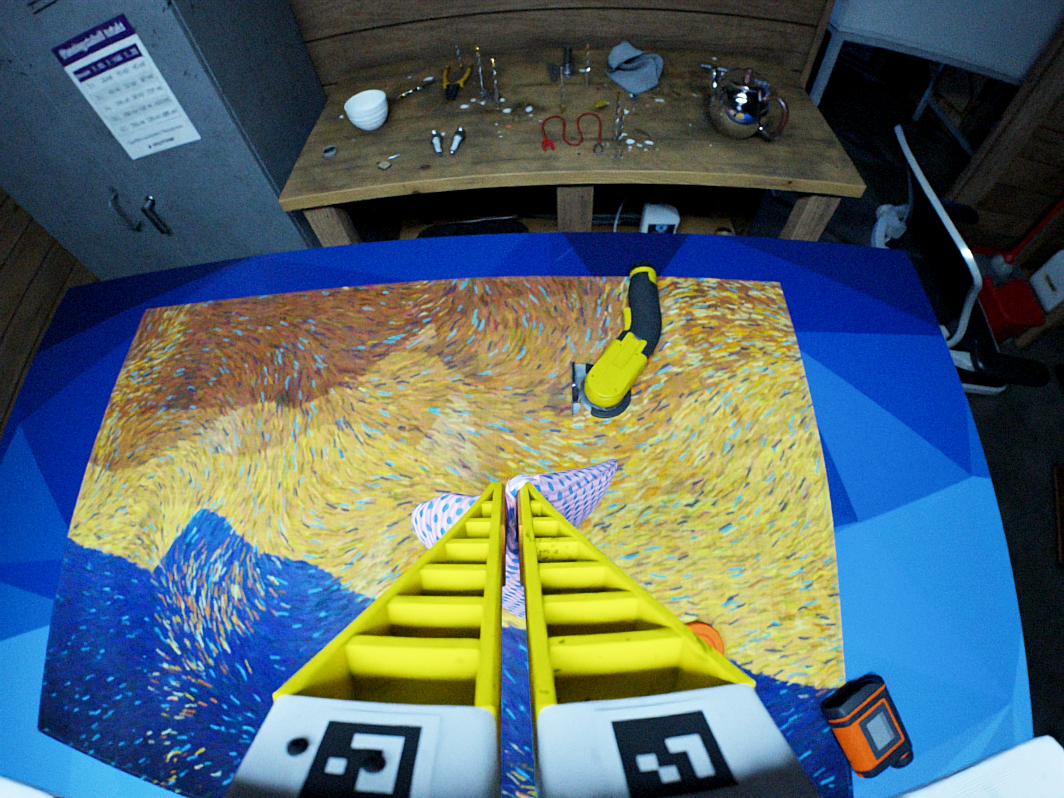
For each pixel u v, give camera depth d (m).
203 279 0.815
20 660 0.502
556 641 0.077
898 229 1.102
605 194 1.531
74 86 0.609
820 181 0.792
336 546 0.585
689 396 0.650
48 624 0.532
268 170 0.914
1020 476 1.343
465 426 0.649
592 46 1.052
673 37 1.014
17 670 0.494
